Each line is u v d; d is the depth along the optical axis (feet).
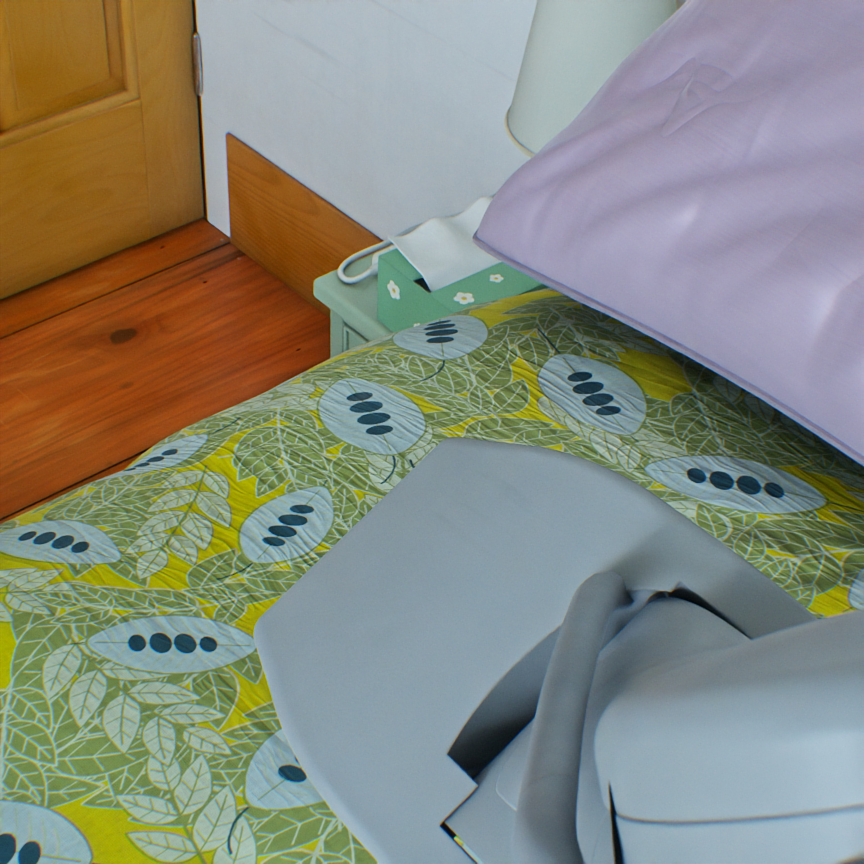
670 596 1.113
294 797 2.458
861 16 3.062
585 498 1.114
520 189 3.391
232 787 2.477
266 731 2.562
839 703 0.499
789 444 3.185
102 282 7.606
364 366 3.403
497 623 1.087
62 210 7.414
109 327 7.368
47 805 2.475
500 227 3.424
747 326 2.990
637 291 3.190
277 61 7.018
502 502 1.151
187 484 3.115
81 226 7.523
